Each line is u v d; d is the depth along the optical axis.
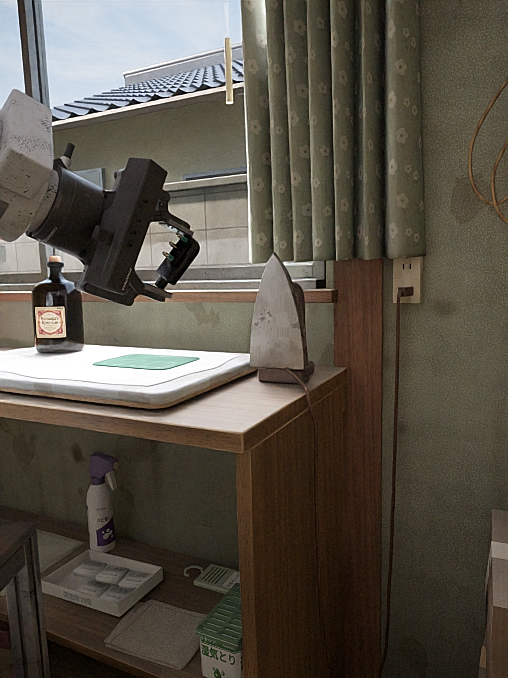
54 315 1.116
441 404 1.011
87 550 1.317
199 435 0.698
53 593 1.176
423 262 0.989
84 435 1.468
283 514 0.798
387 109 0.907
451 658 1.075
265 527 0.741
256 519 0.713
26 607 0.830
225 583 1.190
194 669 0.953
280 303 0.901
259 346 0.931
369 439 1.075
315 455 0.858
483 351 0.963
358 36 0.949
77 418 0.798
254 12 0.993
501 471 0.979
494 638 0.688
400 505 1.078
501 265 0.930
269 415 0.742
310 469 0.898
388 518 1.094
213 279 1.268
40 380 0.872
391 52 0.869
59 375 0.902
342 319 1.065
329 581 1.020
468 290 0.960
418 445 1.043
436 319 0.993
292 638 0.853
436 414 1.018
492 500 0.994
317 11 0.921
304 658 0.908
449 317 0.982
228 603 0.984
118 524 1.457
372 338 1.042
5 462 1.646
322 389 0.938
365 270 1.029
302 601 0.888
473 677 1.059
